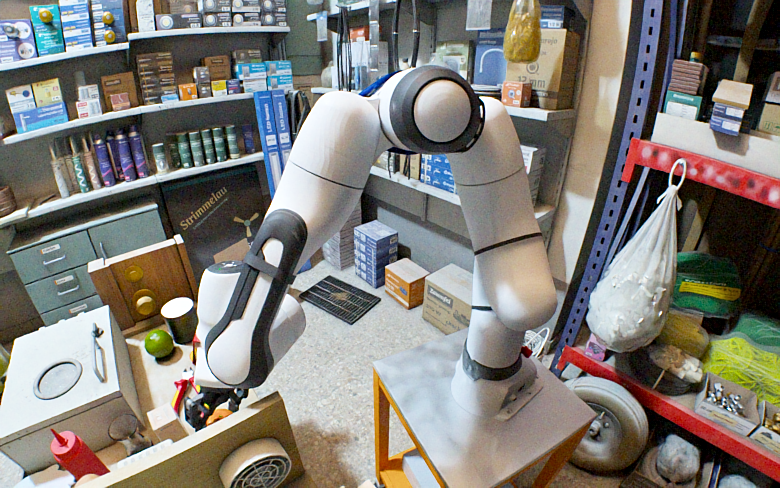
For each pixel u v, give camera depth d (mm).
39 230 1573
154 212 1844
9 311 1628
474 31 1513
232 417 417
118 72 1684
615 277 905
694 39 1129
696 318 1121
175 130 2029
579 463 1153
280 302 415
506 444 627
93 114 1488
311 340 1889
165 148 2028
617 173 952
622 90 1154
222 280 491
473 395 686
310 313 2097
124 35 1463
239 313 406
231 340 408
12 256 1371
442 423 678
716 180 733
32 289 1487
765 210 1113
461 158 468
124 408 555
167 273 883
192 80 1982
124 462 351
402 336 1920
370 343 1872
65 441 386
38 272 1491
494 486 560
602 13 1072
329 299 2206
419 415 697
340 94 408
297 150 421
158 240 1913
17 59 1162
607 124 1208
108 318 711
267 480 442
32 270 1465
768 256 1028
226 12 1725
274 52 2251
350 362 1748
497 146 447
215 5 1669
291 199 414
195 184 2137
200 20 1660
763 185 636
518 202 482
